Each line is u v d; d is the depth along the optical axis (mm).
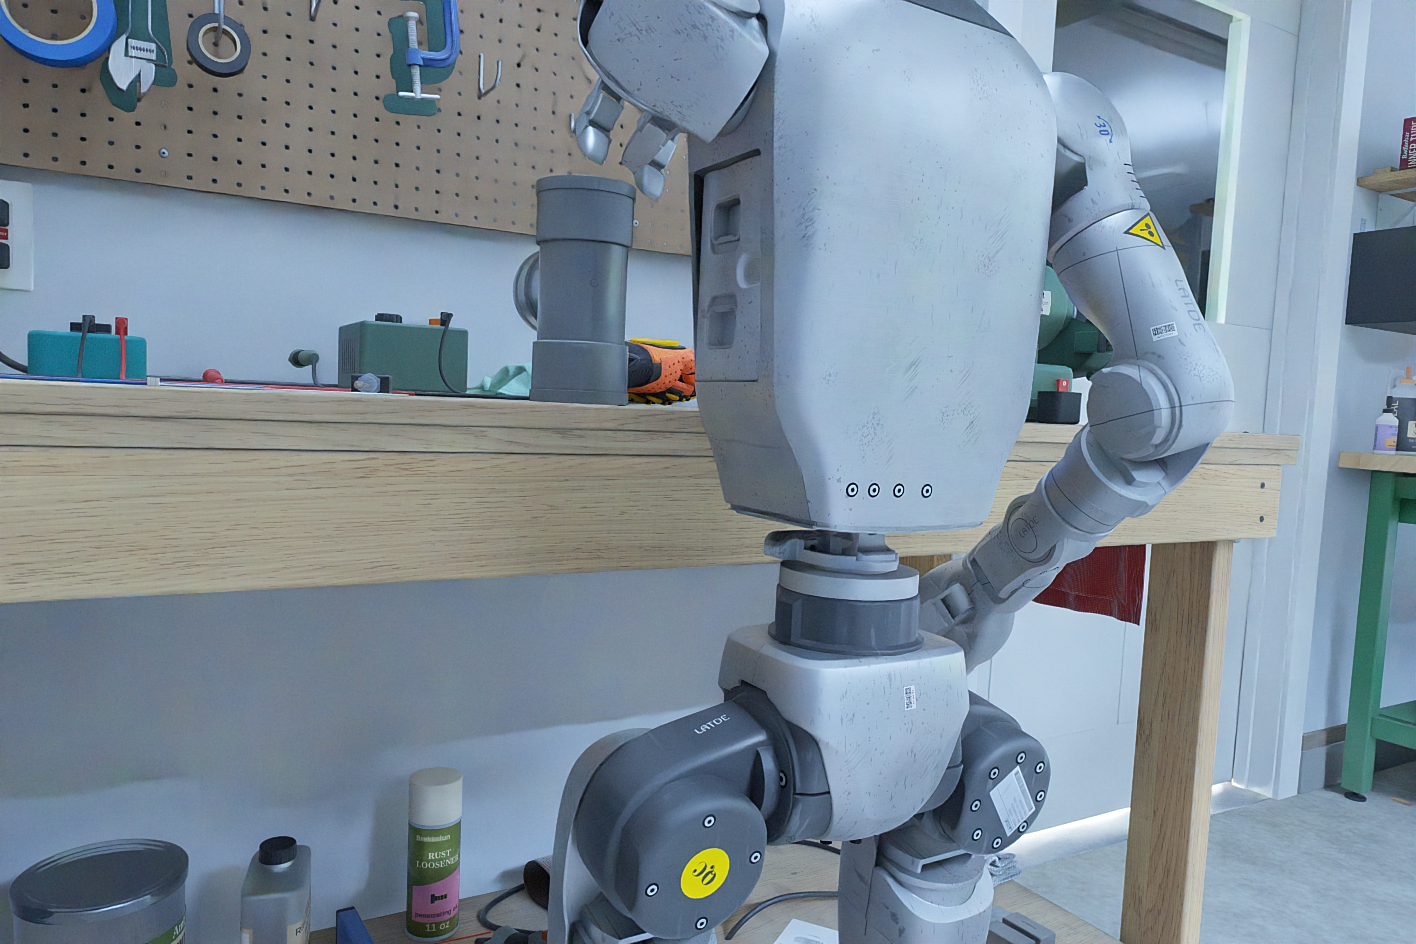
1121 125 627
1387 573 2374
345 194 1191
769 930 1286
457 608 1332
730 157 532
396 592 1289
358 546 641
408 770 1318
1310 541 2374
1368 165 2380
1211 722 1215
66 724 1114
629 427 730
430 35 1224
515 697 1386
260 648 1210
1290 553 2373
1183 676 1224
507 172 1289
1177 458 643
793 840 563
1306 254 2342
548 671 1408
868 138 499
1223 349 2312
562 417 703
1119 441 608
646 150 791
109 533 569
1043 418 1207
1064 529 679
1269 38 2295
